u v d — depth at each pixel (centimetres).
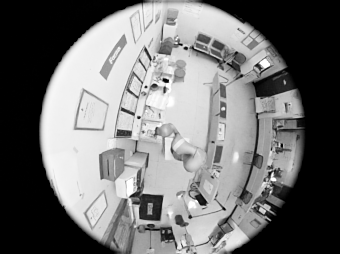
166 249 122.5
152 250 105.2
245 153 261.9
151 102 122.7
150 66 117.1
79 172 31.6
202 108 227.9
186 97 220.5
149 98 122.1
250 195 186.5
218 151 187.0
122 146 111.9
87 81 30.4
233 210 260.6
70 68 16.5
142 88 120.2
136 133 110.0
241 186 266.7
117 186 76.5
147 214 202.4
